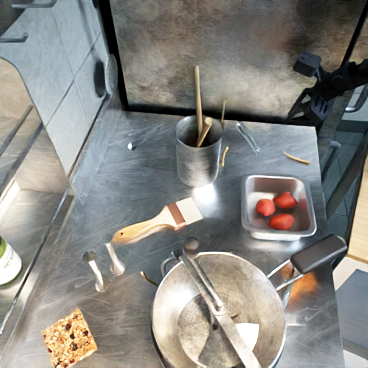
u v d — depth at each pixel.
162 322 0.577
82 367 0.658
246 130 1.012
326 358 0.658
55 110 0.747
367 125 2.203
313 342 0.675
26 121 0.492
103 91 1.007
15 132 0.439
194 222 0.848
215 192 0.904
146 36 0.927
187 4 0.845
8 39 0.491
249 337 0.598
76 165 0.840
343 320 1.294
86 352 0.658
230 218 0.853
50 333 0.679
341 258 0.800
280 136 1.028
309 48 0.884
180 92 1.052
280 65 0.931
